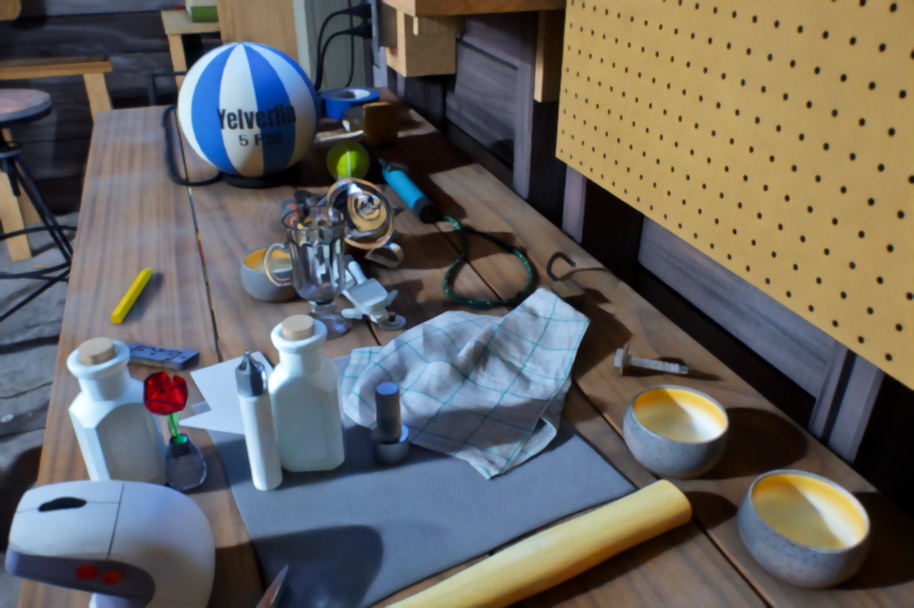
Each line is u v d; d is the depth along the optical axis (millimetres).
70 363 522
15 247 2952
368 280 804
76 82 3166
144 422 555
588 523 519
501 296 855
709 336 922
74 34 3082
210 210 1076
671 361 739
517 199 1114
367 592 497
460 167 1238
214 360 740
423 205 1022
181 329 791
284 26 2359
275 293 824
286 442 583
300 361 553
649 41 744
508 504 568
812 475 540
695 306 948
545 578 486
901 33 490
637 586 504
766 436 640
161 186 1161
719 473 600
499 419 654
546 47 986
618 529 516
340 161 1130
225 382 703
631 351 755
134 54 3204
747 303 845
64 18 3044
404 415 658
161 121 1454
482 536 540
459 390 689
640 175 800
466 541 535
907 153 501
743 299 850
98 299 848
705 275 907
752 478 595
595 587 503
